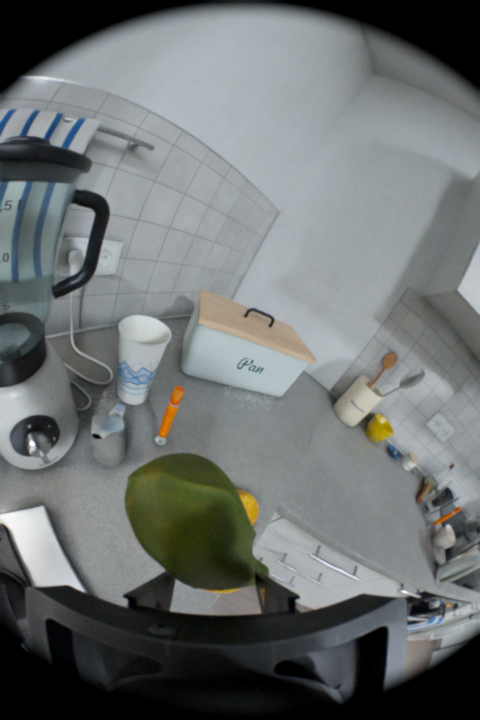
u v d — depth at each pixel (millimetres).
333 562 352
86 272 174
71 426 222
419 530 355
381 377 713
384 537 318
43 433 154
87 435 265
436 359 574
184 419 401
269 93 236
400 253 564
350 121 414
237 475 351
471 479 491
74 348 374
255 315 604
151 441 325
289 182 637
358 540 300
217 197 479
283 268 821
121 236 363
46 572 68
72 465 214
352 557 273
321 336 815
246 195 547
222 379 538
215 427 423
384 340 678
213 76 140
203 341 457
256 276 891
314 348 842
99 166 204
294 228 746
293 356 524
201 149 318
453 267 342
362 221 601
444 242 445
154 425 354
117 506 209
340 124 446
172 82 121
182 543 55
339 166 553
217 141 326
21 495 126
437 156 286
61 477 189
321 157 570
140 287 513
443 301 414
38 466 165
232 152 381
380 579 282
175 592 142
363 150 466
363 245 631
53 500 157
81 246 295
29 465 153
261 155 446
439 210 407
